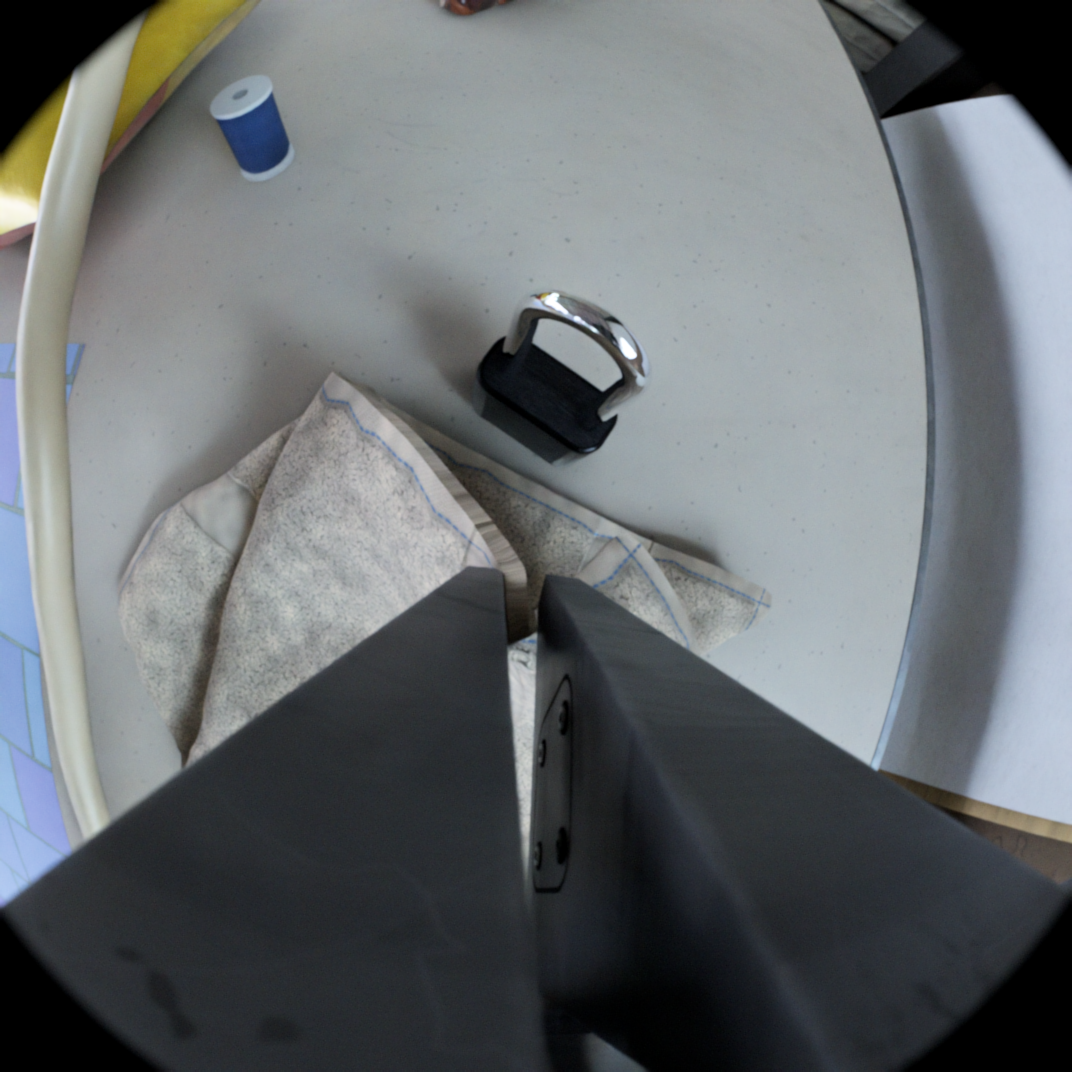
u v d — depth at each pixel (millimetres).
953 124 431
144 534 178
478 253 201
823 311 229
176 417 180
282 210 186
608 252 210
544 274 205
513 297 203
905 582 239
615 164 211
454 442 191
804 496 226
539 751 72
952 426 544
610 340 106
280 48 177
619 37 212
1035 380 410
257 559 164
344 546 149
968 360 515
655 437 213
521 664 99
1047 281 359
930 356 246
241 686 164
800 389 226
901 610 239
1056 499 384
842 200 236
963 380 525
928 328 247
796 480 225
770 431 222
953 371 541
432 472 108
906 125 534
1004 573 452
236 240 182
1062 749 307
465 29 196
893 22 411
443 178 197
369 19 186
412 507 117
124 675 176
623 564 127
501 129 201
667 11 219
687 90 219
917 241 576
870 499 234
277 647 171
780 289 225
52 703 134
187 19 83
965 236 486
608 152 210
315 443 142
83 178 72
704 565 200
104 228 166
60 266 84
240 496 169
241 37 170
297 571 162
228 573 175
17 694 160
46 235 73
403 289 196
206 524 166
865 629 234
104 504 174
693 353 216
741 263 221
